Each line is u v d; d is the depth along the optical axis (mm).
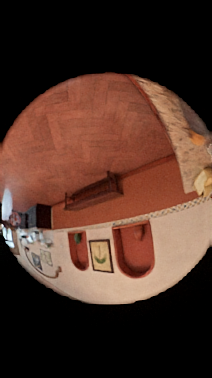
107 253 2284
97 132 1366
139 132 1423
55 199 3519
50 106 866
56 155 1645
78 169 2119
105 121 1215
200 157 399
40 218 3611
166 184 1915
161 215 1853
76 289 2581
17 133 1016
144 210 2066
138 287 1671
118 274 2019
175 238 1604
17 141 1139
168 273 1455
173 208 1751
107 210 2561
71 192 3129
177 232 1612
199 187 605
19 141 1156
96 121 1199
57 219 3729
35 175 2045
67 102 884
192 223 1488
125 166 2225
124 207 2329
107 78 681
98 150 1703
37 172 1964
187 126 244
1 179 1831
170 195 1833
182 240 1518
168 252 1603
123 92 856
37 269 4518
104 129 1333
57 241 3524
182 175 582
